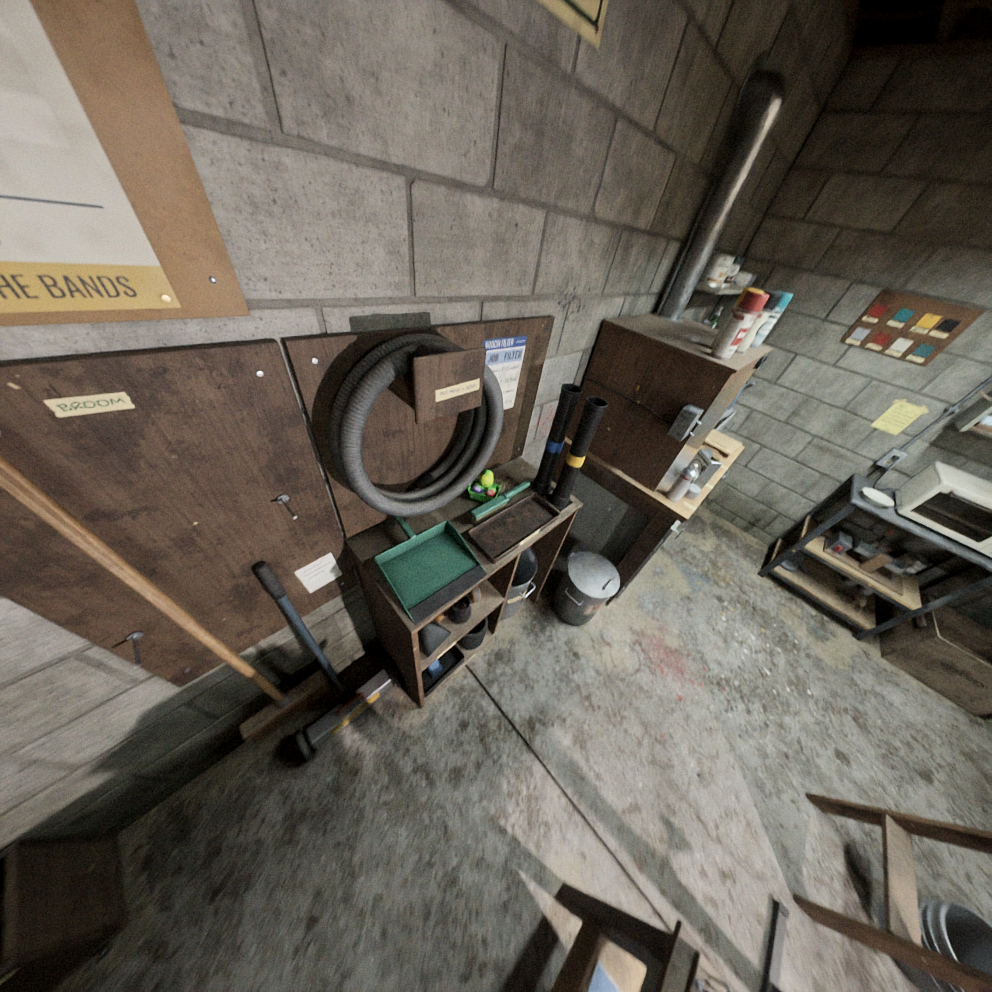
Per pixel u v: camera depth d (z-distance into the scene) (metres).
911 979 1.048
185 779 1.086
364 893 0.999
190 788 1.101
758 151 1.116
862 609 2.065
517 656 1.606
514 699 1.463
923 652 1.807
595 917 0.815
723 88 0.992
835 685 1.772
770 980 0.986
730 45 0.909
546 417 1.410
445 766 1.252
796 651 1.890
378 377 0.595
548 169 0.734
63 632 0.586
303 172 0.464
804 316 1.911
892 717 1.691
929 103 1.388
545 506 1.207
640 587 2.048
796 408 2.107
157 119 0.356
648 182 0.997
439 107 0.531
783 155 1.587
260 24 0.373
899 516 1.713
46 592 0.519
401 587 0.874
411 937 0.955
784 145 1.520
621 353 1.262
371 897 0.996
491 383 0.757
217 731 1.059
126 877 0.950
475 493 1.142
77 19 0.299
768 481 2.382
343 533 0.942
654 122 0.877
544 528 1.129
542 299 0.972
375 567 0.910
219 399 0.533
